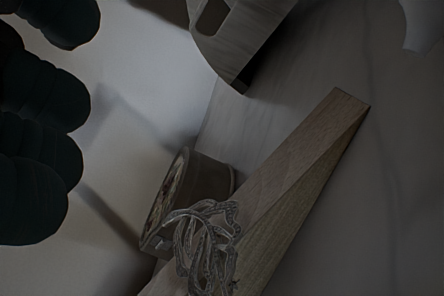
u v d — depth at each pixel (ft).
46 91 0.318
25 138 0.269
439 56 0.464
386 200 0.446
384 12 0.630
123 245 1.411
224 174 0.962
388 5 0.627
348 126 0.562
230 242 0.578
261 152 0.880
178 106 1.734
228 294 0.535
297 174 0.585
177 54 1.853
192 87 1.802
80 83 0.340
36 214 0.205
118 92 1.665
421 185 0.407
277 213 0.585
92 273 1.339
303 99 0.786
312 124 0.652
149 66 1.772
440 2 0.402
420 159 0.424
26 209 0.202
